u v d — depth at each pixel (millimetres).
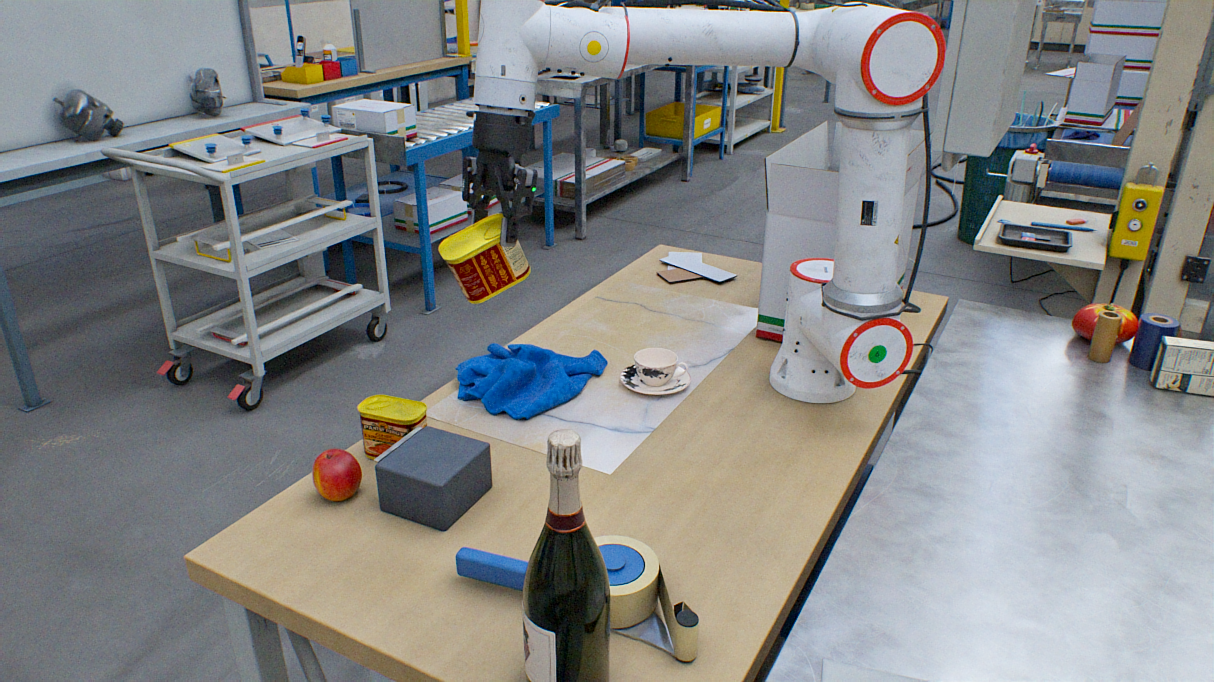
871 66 1137
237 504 2665
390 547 1153
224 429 3058
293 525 1194
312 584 1087
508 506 1235
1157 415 1469
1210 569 1117
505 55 1096
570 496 827
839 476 1304
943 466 1329
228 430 3052
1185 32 1767
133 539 2511
